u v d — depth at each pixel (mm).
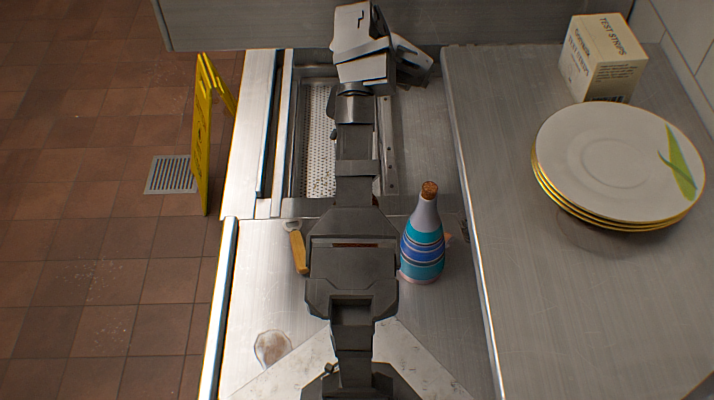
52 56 3034
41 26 3201
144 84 2884
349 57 683
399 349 1046
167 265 2232
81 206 2415
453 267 1171
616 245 594
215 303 1103
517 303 555
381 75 668
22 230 2343
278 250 1202
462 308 1114
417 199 1284
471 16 884
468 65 773
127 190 2465
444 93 1661
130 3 3322
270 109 1457
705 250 589
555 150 637
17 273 2218
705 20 695
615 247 593
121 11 3275
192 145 2407
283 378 1016
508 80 753
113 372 1971
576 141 651
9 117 2753
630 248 592
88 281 2192
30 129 2701
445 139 1550
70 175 2521
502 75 760
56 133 2682
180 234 2320
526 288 565
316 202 1283
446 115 1606
